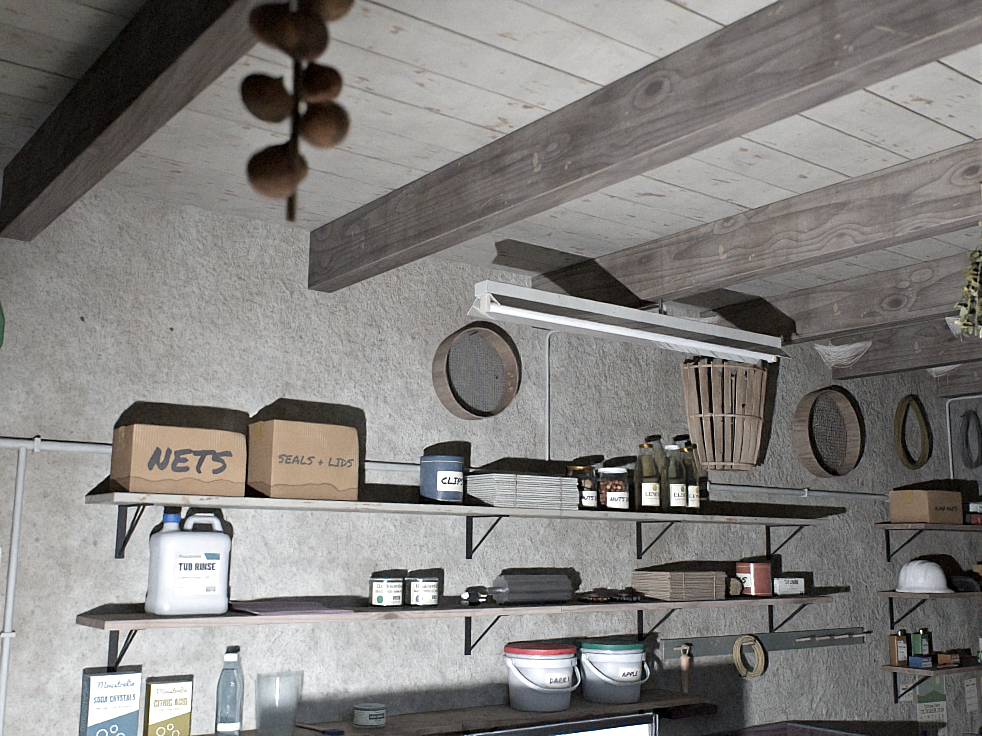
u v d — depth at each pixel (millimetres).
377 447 3235
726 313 4107
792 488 4434
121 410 2776
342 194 2852
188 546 2647
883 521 4802
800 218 2798
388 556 3208
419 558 3274
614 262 3366
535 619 3518
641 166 2115
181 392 2882
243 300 3029
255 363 3026
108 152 2068
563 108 2263
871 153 2518
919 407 5108
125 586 2723
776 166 2610
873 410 4869
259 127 2406
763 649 4159
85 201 2791
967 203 2423
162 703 2608
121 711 2536
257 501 2718
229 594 2889
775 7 1820
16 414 2618
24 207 2435
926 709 4807
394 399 3295
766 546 4278
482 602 3397
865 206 2641
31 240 2678
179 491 2605
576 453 3725
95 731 2493
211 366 2944
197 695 2800
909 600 4845
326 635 3049
